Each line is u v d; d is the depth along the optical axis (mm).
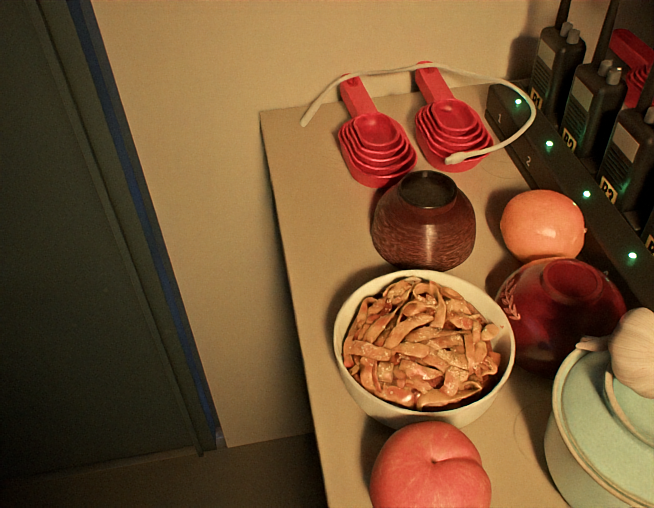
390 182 705
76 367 1205
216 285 1092
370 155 703
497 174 741
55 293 1062
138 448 1443
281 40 804
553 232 577
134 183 965
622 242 582
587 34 879
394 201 628
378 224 636
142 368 1244
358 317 535
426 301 527
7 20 745
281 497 1385
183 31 773
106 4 734
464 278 624
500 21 841
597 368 434
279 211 706
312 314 597
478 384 481
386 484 411
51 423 1316
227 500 1384
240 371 1277
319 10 785
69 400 1273
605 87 626
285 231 682
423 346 493
